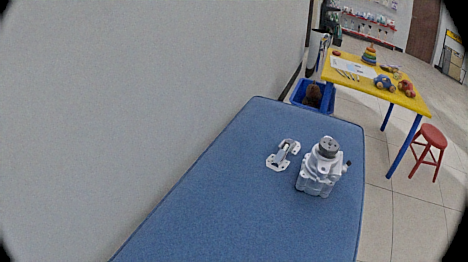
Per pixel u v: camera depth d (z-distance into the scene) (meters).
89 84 0.266
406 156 1.143
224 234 0.373
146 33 0.332
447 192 0.844
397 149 1.203
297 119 0.676
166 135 0.475
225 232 0.376
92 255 0.328
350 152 0.550
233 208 0.416
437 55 3.340
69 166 0.264
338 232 0.367
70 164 0.265
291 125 0.651
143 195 0.451
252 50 0.791
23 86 0.171
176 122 0.496
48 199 0.232
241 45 0.690
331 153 0.388
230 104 0.749
